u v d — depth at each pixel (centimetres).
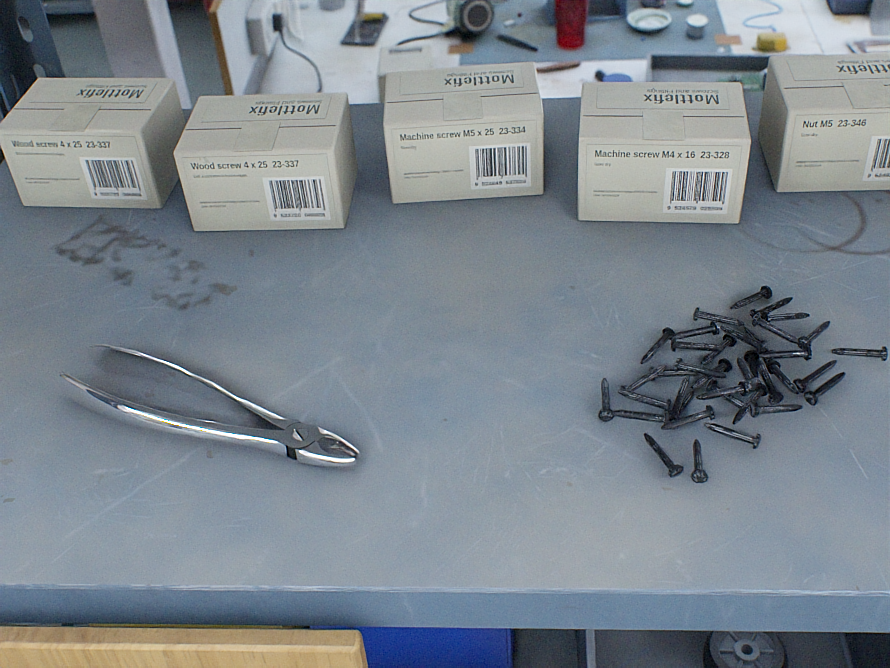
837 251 64.0
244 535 50.6
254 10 229.3
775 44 232.9
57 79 74.3
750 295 61.4
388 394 57.2
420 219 69.2
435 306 62.5
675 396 55.7
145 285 65.8
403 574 48.4
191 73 418.9
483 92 69.0
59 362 60.9
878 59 68.9
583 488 51.5
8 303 65.3
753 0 253.8
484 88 69.3
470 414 55.7
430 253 66.4
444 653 81.4
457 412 55.9
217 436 54.4
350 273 65.4
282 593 48.5
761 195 68.8
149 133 69.5
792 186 68.4
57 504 52.8
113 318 63.6
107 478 53.9
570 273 64.0
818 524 49.0
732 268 63.4
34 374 60.2
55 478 54.2
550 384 57.0
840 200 67.8
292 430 54.1
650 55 228.0
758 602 47.0
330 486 52.6
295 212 68.2
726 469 51.8
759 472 51.5
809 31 240.2
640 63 234.0
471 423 55.2
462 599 48.1
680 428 54.0
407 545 49.6
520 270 64.5
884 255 63.4
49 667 50.2
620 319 60.6
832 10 245.9
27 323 63.7
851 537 48.3
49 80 74.2
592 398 56.0
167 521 51.6
